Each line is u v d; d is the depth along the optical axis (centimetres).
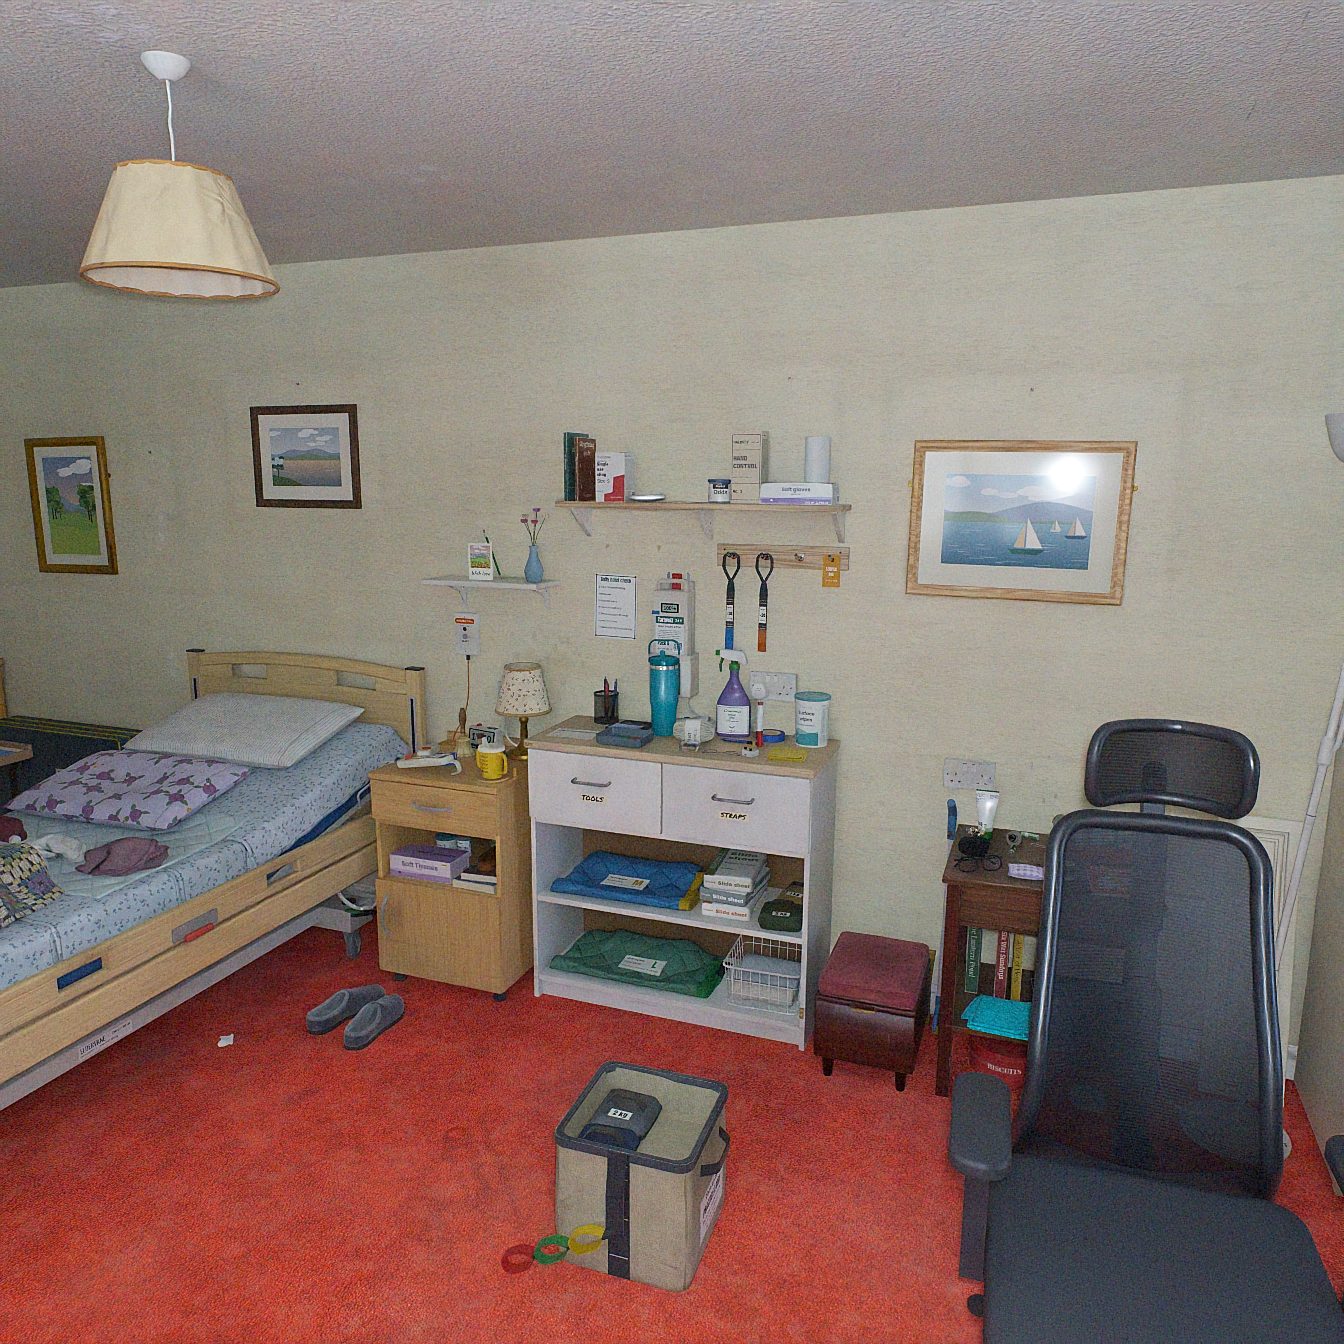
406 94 197.4
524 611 345.7
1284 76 186.4
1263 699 271.0
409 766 322.0
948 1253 218.9
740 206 277.4
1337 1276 213.1
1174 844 181.2
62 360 399.8
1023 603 288.3
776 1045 298.9
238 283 202.8
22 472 417.7
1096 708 286.2
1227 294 258.3
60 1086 277.0
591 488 323.9
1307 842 241.7
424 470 350.2
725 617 320.5
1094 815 183.6
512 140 224.1
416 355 343.7
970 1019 270.7
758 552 311.3
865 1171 244.7
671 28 167.9
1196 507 268.9
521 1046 297.7
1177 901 179.7
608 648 336.8
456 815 311.5
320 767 328.6
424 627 361.1
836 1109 268.7
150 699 413.8
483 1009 318.3
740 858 315.1
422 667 353.7
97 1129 258.9
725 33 169.6
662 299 310.4
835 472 300.7
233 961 306.2
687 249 305.1
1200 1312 145.5
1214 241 257.4
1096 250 267.0
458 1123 262.1
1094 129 215.1
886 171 245.2
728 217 289.1
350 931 339.7
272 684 376.1
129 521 401.6
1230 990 173.4
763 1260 216.7
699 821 293.8
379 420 353.2
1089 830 184.8
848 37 170.9
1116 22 164.8
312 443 363.8
